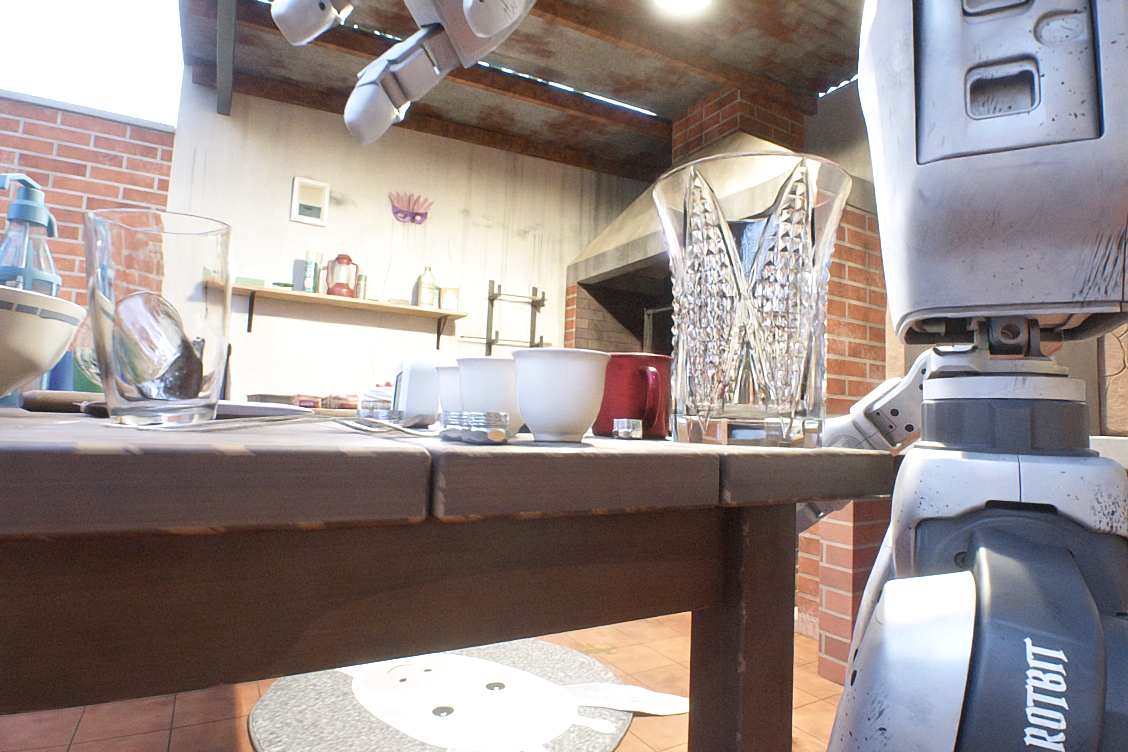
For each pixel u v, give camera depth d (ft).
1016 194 0.995
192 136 9.859
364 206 11.258
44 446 0.685
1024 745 0.735
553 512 1.019
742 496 1.241
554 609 1.259
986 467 1.047
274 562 0.996
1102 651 0.750
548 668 6.058
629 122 11.626
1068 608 0.804
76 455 0.694
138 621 0.896
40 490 0.675
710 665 1.526
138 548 0.901
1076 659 0.747
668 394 1.985
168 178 9.657
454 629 1.147
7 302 1.444
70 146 9.004
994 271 1.048
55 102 8.860
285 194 10.560
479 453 0.959
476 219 12.407
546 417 1.301
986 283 1.057
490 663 6.124
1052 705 0.733
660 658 6.593
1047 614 0.798
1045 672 0.749
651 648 6.881
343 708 5.049
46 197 8.827
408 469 0.895
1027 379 1.095
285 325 10.462
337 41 8.887
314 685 5.447
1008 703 0.751
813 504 2.124
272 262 10.403
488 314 12.426
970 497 1.049
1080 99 0.950
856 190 8.004
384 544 1.089
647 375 1.846
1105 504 0.967
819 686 5.987
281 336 10.421
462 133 12.085
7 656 0.813
